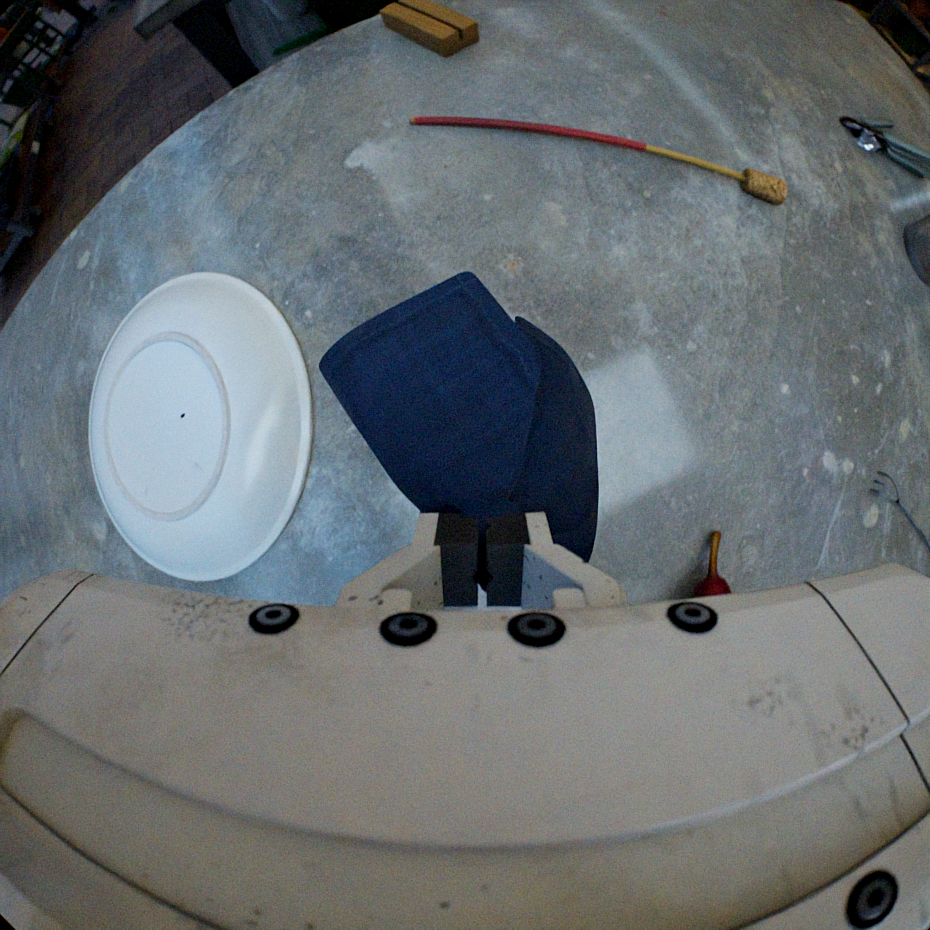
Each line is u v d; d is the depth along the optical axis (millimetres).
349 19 582
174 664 50
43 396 327
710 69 254
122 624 55
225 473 286
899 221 248
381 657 56
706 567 293
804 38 228
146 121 1090
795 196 261
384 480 304
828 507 281
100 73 1082
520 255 286
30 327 324
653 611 63
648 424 289
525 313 289
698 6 242
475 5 264
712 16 242
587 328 287
